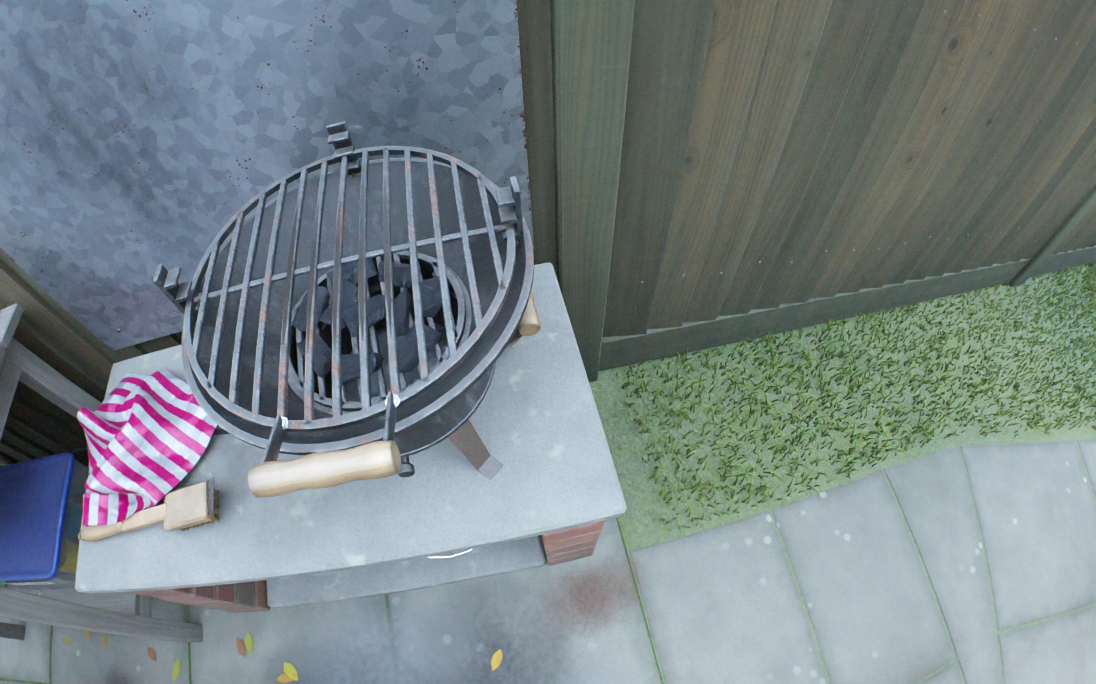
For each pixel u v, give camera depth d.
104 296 0.646
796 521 1.091
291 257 0.422
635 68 0.612
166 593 0.697
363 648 0.962
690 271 1.025
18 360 0.602
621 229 0.888
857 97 0.695
